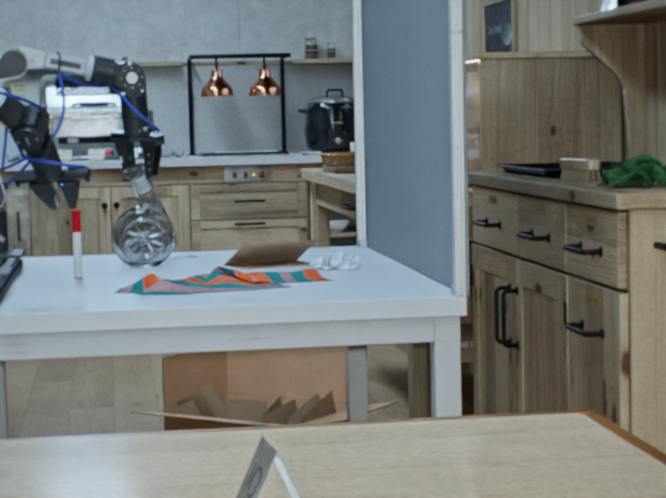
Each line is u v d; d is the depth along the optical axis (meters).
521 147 4.248
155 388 6.076
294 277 3.067
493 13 5.687
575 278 3.174
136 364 6.682
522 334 3.604
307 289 2.888
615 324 2.924
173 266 3.398
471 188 4.386
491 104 4.226
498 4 5.611
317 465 1.357
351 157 6.088
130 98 3.328
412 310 2.712
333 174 5.655
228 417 4.559
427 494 1.245
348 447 1.428
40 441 1.486
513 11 5.393
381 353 6.832
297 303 2.683
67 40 8.875
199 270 3.296
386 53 3.429
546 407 3.435
